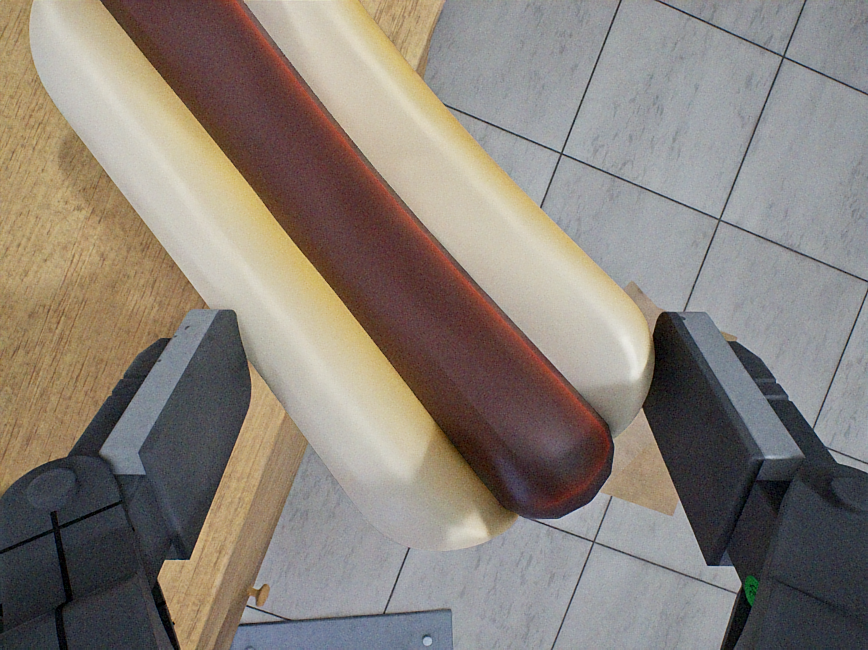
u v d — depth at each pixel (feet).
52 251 1.219
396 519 0.312
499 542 3.947
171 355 0.307
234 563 1.645
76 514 0.221
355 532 3.876
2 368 1.222
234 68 0.370
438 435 0.341
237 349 0.359
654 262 3.942
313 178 0.367
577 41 3.845
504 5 3.802
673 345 0.330
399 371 0.352
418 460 0.314
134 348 1.239
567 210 3.886
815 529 0.214
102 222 1.224
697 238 3.956
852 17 3.968
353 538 3.877
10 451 1.230
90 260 1.225
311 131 0.373
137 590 0.178
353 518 3.871
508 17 3.807
